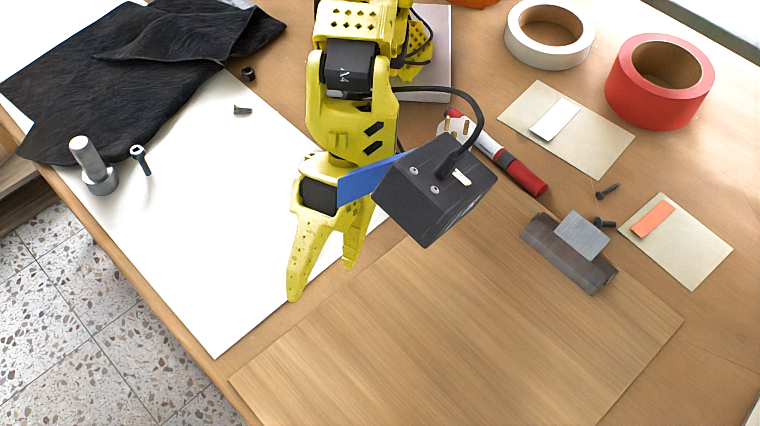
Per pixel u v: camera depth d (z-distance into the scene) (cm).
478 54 71.5
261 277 54.7
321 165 42.6
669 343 51.7
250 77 68.0
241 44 69.5
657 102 61.9
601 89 68.5
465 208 35.4
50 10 75.3
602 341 51.5
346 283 54.7
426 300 53.5
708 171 62.2
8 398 137.3
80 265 157.0
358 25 39.8
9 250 159.2
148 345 145.1
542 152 63.3
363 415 47.9
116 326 147.7
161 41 68.4
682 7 93.0
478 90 68.2
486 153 62.1
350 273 55.2
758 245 57.2
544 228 56.5
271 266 55.3
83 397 137.9
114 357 143.3
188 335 51.7
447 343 51.3
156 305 53.2
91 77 67.6
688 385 49.6
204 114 65.5
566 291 54.1
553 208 59.4
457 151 33.8
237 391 48.8
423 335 51.7
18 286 153.4
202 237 56.9
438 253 56.1
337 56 39.2
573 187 60.8
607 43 72.9
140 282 54.5
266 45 72.0
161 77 67.6
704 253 56.6
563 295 53.8
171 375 141.1
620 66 63.6
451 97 67.5
